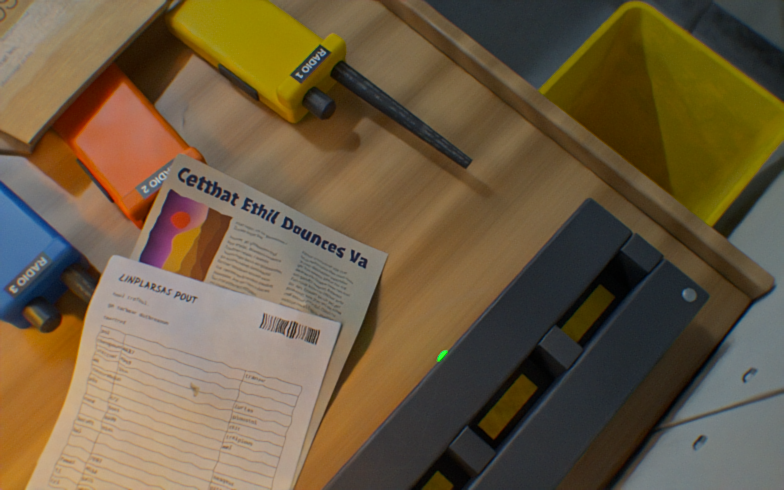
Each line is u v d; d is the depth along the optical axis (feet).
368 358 1.618
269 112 1.802
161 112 1.796
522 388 1.561
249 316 1.559
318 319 1.572
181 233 1.601
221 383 1.523
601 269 1.523
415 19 1.840
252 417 1.538
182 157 1.604
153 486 1.516
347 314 1.601
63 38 1.793
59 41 1.792
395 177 1.756
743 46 4.733
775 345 1.288
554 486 1.384
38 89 1.711
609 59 3.634
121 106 1.716
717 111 3.415
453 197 1.743
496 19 4.923
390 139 1.787
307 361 1.570
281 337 1.560
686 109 3.548
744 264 1.630
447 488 1.493
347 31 1.881
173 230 1.598
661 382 1.617
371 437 1.404
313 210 1.725
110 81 1.736
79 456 1.533
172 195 1.598
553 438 1.409
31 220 1.622
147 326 1.536
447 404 1.425
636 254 1.531
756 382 1.222
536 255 1.528
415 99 1.823
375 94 1.726
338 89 1.827
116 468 1.525
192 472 1.520
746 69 4.849
